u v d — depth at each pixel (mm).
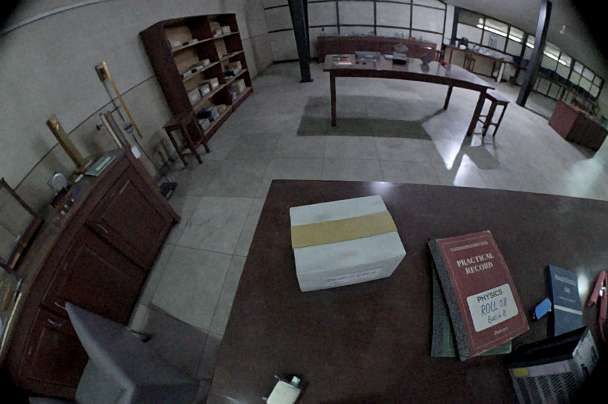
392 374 269
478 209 469
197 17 2037
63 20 636
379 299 373
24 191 732
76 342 642
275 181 654
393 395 241
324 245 359
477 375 215
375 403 238
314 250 355
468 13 4848
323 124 2666
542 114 2779
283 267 454
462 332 267
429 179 1755
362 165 1999
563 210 374
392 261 335
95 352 422
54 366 431
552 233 343
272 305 397
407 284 382
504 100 1706
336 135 2436
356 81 3933
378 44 4772
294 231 385
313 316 372
